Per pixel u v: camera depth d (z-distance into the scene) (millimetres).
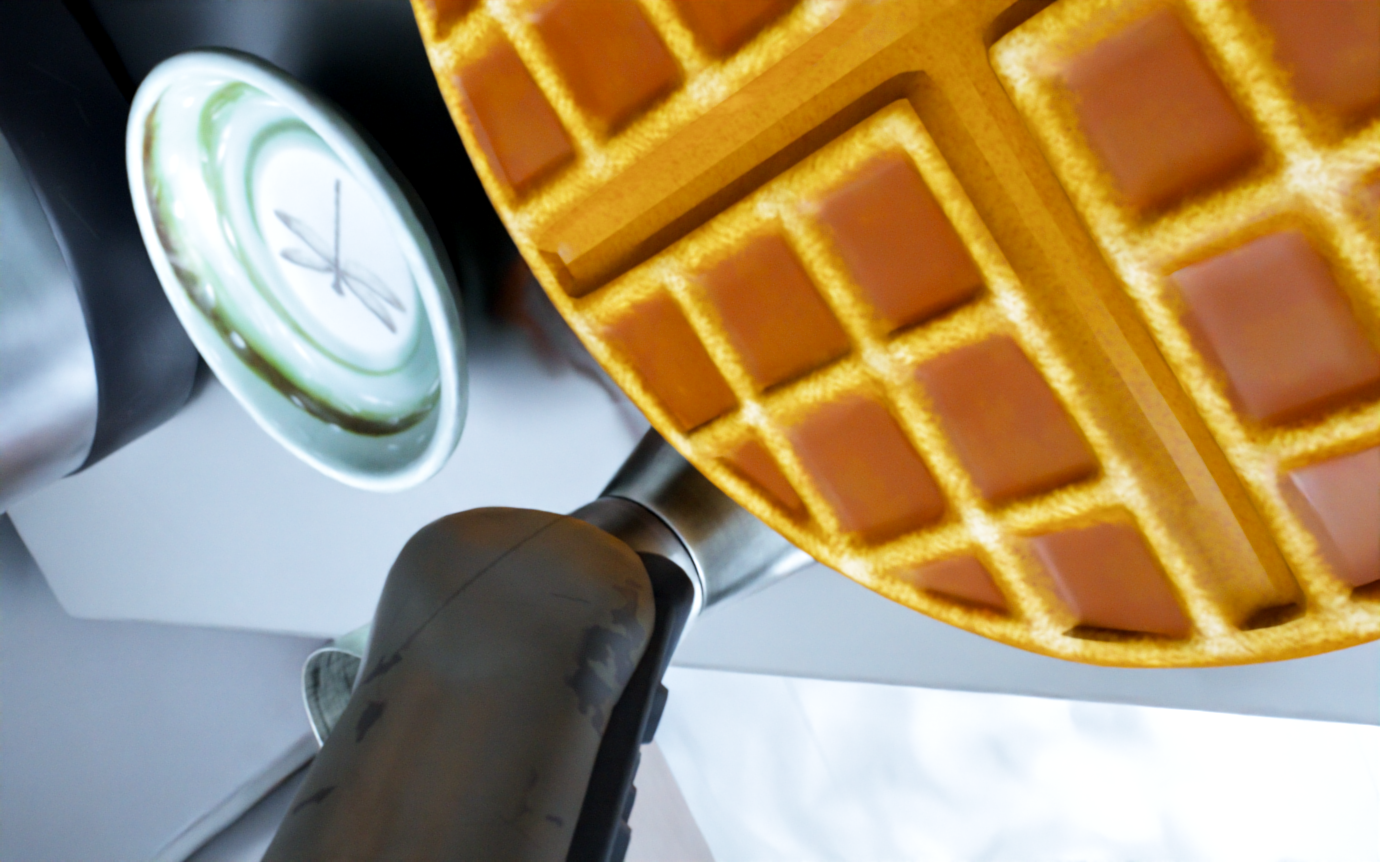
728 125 218
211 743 662
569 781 65
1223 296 181
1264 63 163
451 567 72
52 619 622
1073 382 198
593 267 250
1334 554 187
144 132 341
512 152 246
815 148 207
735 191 222
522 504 363
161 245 362
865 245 210
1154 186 180
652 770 1796
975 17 186
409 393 349
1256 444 185
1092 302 195
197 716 658
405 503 396
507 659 68
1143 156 179
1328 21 158
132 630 642
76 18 377
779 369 232
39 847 615
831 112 206
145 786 643
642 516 278
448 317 305
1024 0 180
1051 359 198
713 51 210
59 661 623
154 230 359
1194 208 176
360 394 361
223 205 359
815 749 589
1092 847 519
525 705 67
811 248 214
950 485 219
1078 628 220
